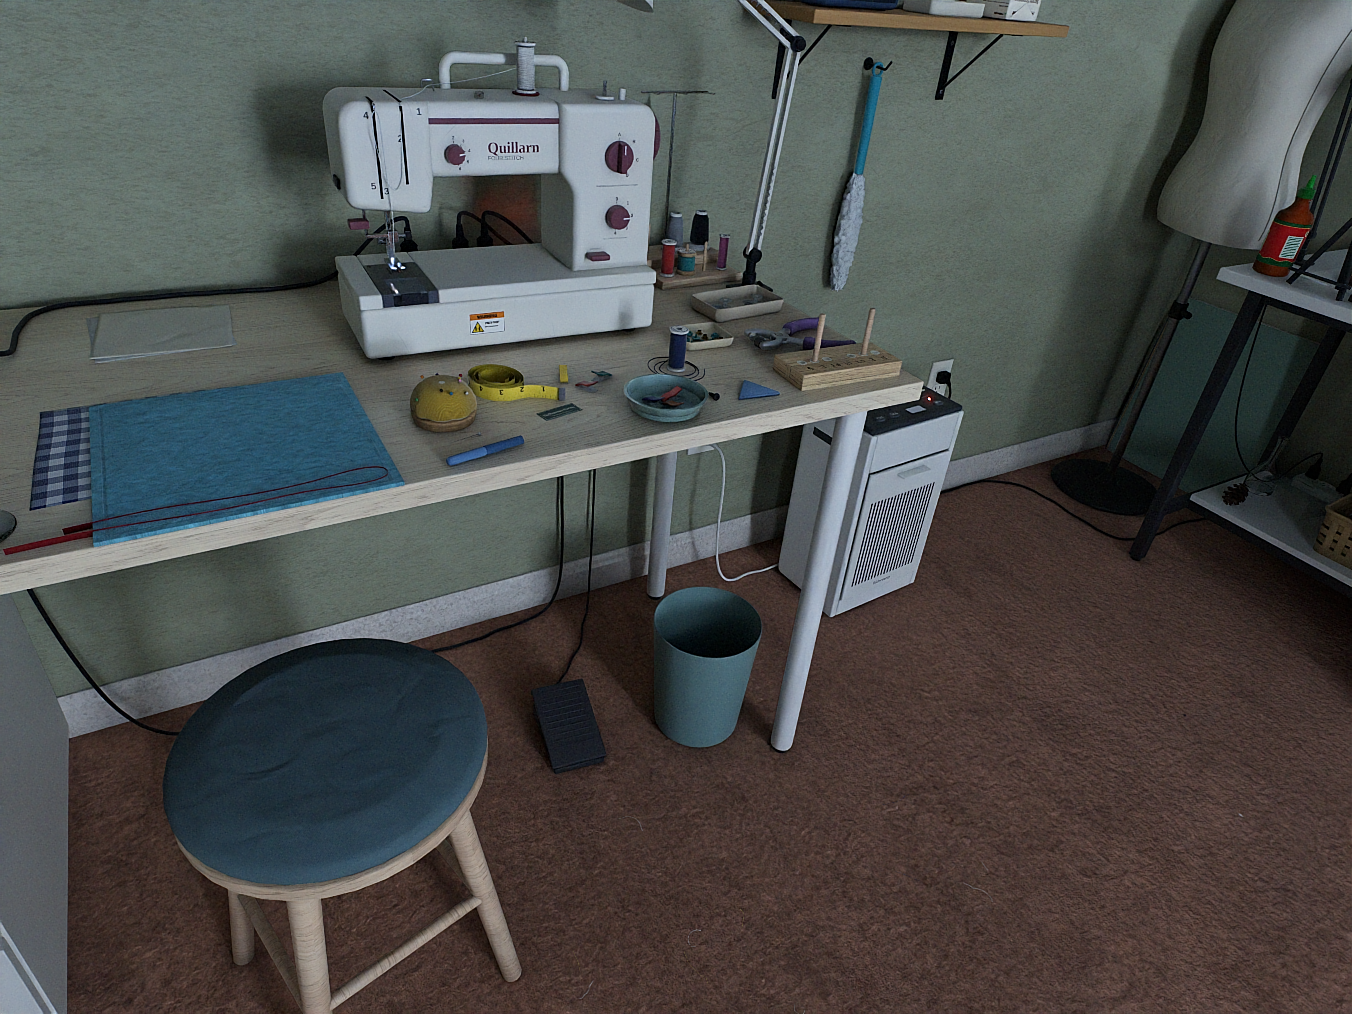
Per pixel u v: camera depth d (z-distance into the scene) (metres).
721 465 1.927
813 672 1.739
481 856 1.037
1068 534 2.258
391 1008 1.134
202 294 1.189
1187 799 1.540
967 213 1.909
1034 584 2.056
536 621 1.802
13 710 1.130
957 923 1.301
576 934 1.239
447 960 1.193
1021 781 1.544
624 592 1.906
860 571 1.839
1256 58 1.808
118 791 1.377
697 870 1.342
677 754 1.533
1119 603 2.020
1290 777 1.604
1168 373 2.509
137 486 0.782
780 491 2.074
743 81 1.474
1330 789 1.587
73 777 1.393
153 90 1.077
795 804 1.462
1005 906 1.332
